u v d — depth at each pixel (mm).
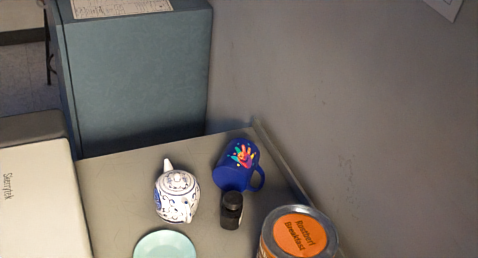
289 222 841
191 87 1622
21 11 3035
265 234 818
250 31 1237
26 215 896
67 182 964
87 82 1465
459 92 638
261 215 1049
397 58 738
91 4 1421
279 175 1145
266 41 1159
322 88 958
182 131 1732
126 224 1004
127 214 1023
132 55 1463
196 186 998
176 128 1713
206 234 1000
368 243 902
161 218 1017
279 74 1125
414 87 715
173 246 967
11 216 891
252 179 1128
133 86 1535
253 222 1032
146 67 1508
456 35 626
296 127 1091
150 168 1131
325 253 798
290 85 1083
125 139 1659
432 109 689
